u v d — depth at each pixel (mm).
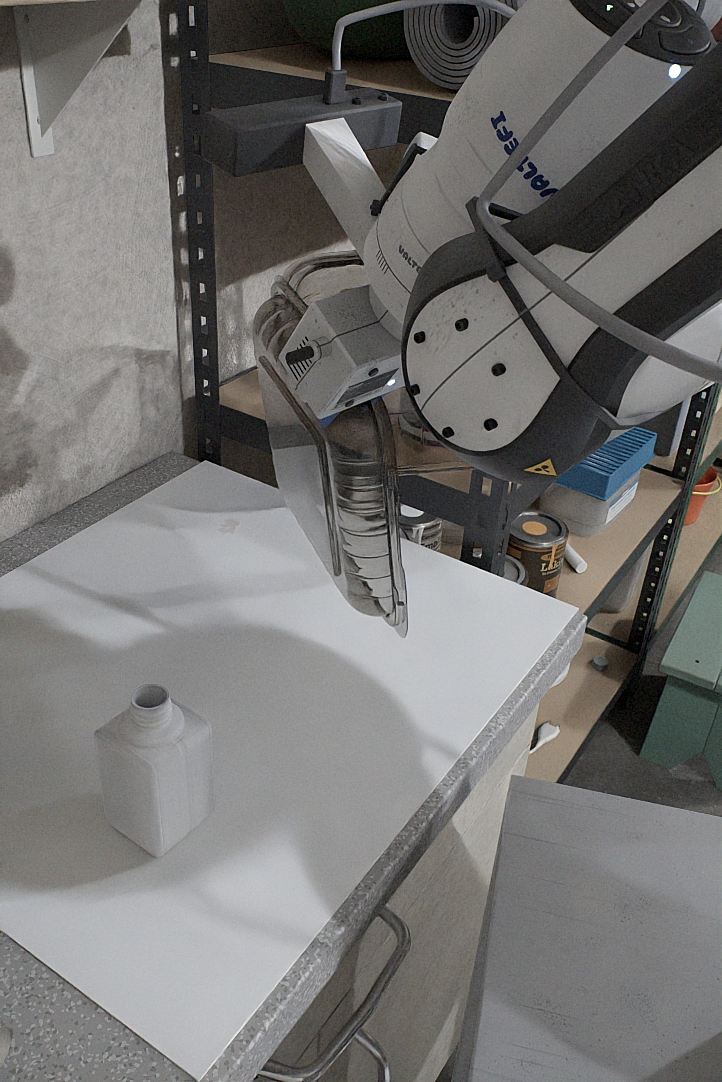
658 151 296
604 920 638
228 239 1145
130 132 966
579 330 333
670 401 404
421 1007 1055
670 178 295
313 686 840
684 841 695
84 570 964
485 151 420
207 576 966
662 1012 586
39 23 819
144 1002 595
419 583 974
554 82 387
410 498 1036
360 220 540
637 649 2053
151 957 620
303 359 515
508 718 824
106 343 1037
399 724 806
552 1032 573
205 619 909
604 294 323
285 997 605
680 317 314
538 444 362
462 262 357
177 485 1109
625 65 373
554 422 353
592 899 651
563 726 1863
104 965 614
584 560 1585
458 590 967
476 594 963
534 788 730
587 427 354
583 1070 555
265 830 709
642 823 707
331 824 716
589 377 338
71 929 634
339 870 683
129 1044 576
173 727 654
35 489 1024
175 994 601
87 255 974
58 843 690
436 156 455
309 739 787
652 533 1695
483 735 804
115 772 661
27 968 613
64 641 873
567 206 322
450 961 1098
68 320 982
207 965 618
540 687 880
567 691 1946
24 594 927
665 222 302
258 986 608
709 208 293
